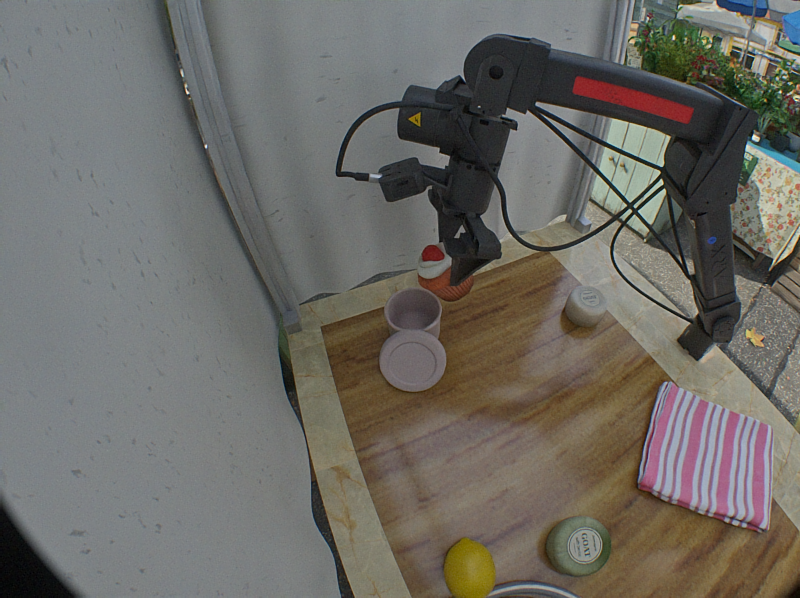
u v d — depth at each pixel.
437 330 0.465
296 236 0.488
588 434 0.366
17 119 0.068
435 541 0.275
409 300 0.504
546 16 0.436
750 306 1.386
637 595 0.195
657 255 1.767
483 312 0.542
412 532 0.284
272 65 0.332
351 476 0.336
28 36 0.067
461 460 0.353
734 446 0.299
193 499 0.118
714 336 0.380
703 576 0.188
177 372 0.164
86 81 0.110
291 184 0.435
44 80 0.081
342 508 0.303
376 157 0.470
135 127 0.166
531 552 0.258
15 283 0.064
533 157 0.603
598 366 0.448
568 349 0.476
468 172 0.333
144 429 0.114
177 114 0.271
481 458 0.354
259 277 0.472
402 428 0.388
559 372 0.446
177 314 0.182
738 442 0.301
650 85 0.237
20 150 0.071
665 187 0.340
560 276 0.603
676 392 0.371
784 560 0.159
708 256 0.322
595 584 0.217
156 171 0.195
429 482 0.332
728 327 0.363
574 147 0.345
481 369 0.458
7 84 0.061
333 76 0.372
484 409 0.408
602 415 0.385
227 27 0.281
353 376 0.449
